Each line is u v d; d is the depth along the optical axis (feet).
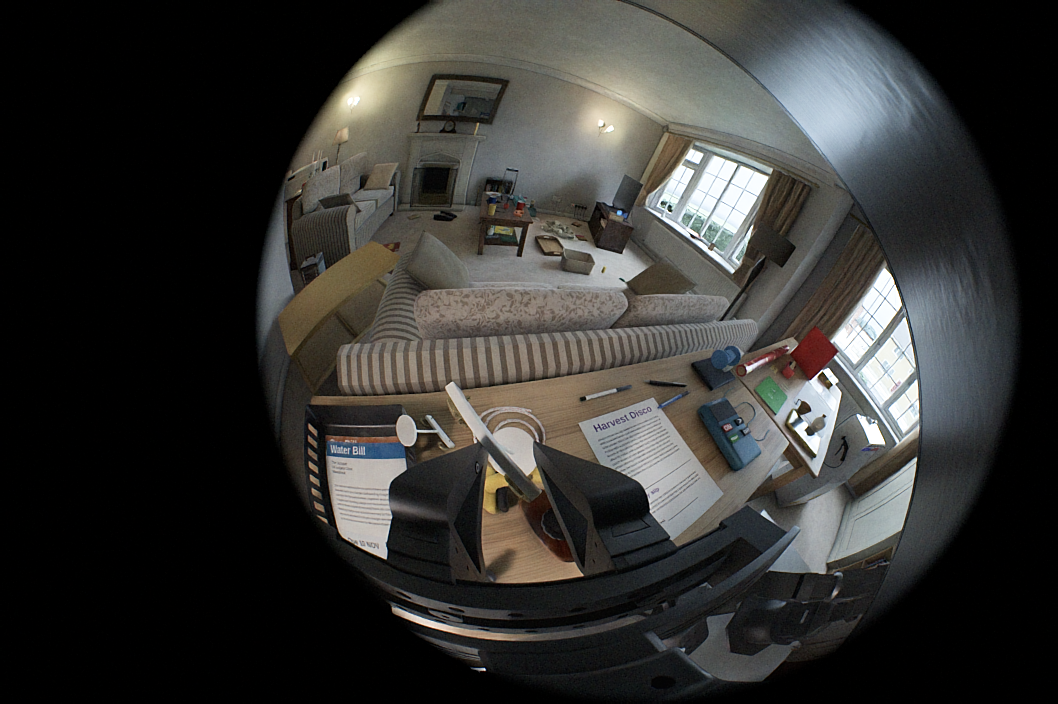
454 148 6.429
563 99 7.695
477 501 0.213
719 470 1.571
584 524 0.244
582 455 1.293
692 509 1.238
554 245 9.197
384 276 3.884
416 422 0.883
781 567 0.951
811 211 6.471
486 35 2.177
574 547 0.208
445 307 1.454
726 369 2.498
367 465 0.478
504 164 8.758
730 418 1.892
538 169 9.920
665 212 12.159
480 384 1.487
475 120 6.213
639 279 5.510
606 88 7.876
